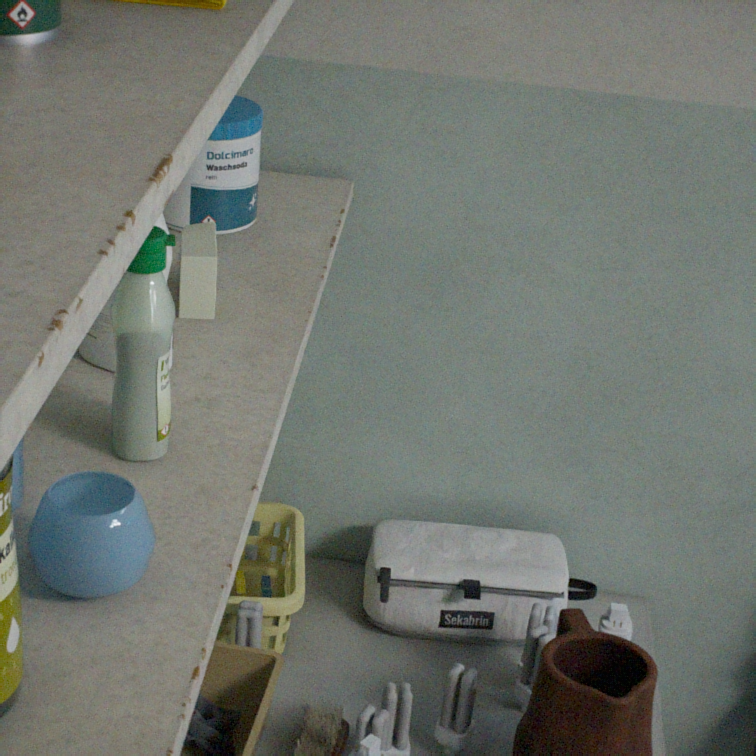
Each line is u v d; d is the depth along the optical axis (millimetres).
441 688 1610
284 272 1357
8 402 409
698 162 1556
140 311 997
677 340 1647
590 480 1734
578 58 1520
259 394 1146
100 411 1102
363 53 1538
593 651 1438
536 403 1697
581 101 1539
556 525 1765
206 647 868
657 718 1596
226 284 1322
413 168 1587
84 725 799
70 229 519
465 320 1659
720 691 1849
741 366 1653
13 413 413
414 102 1555
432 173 1588
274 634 1603
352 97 1559
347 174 1597
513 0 1500
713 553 1762
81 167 575
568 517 1759
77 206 539
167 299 1008
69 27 751
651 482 1728
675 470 1718
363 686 1602
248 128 1391
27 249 501
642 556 1773
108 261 505
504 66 1530
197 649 865
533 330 1657
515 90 1540
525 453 1727
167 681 837
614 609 1588
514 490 1750
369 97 1558
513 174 1580
